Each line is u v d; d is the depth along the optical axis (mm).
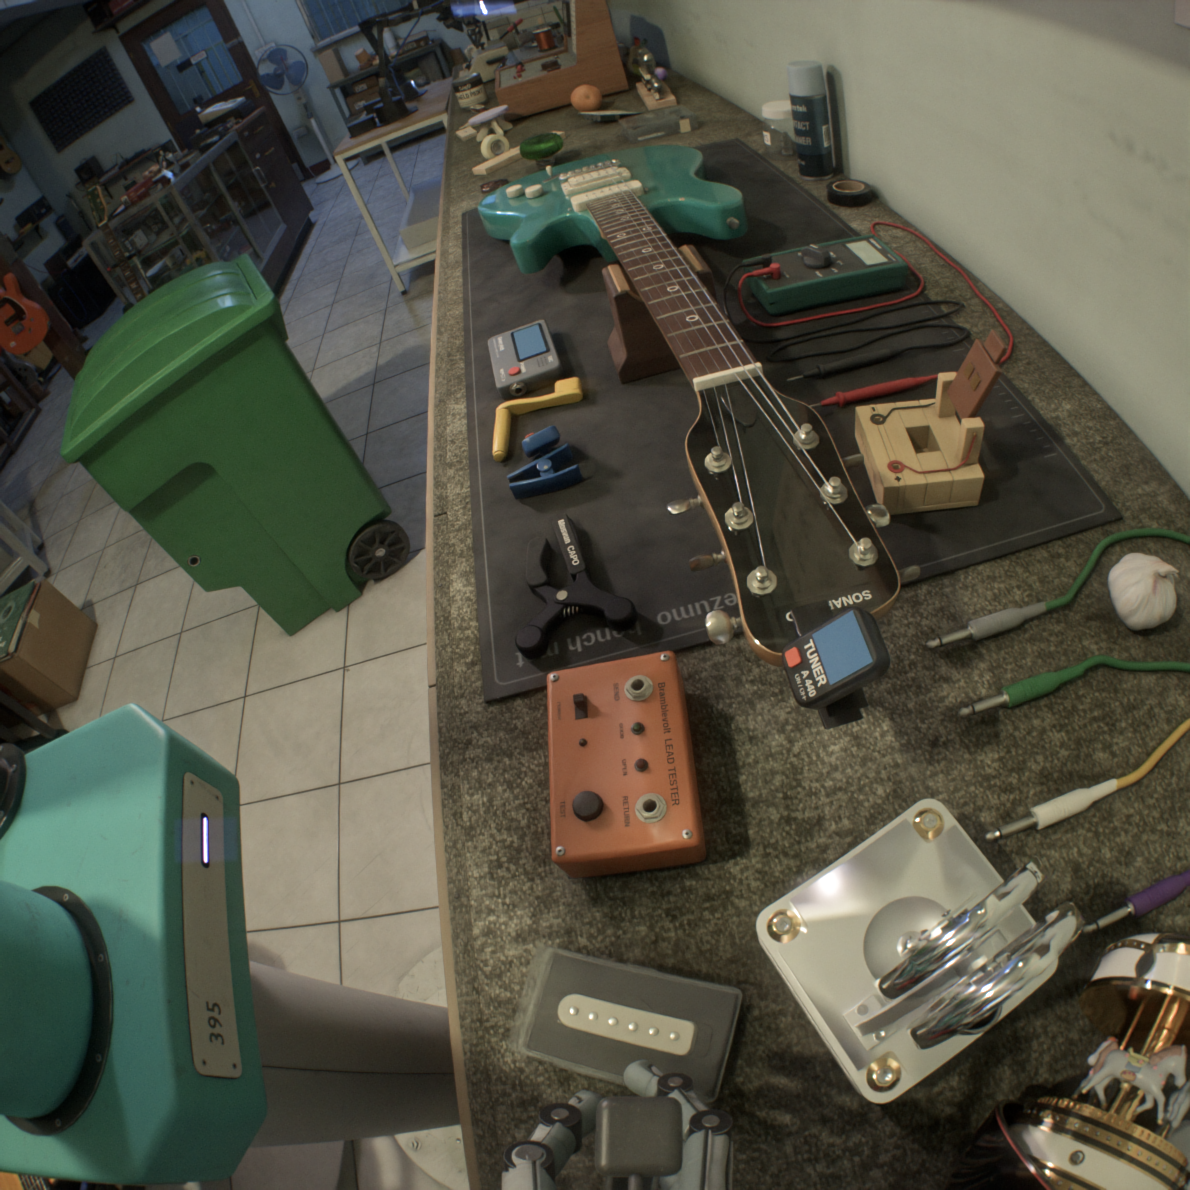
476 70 1786
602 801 357
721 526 354
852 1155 256
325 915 1239
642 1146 113
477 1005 349
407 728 1449
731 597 459
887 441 462
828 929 283
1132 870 290
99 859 339
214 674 1703
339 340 2641
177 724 1637
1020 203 486
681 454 549
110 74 3642
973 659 390
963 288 605
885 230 701
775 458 367
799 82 703
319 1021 486
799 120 751
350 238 3468
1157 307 372
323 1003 514
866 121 690
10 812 374
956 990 213
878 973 266
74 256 4299
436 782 444
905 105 589
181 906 327
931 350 554
